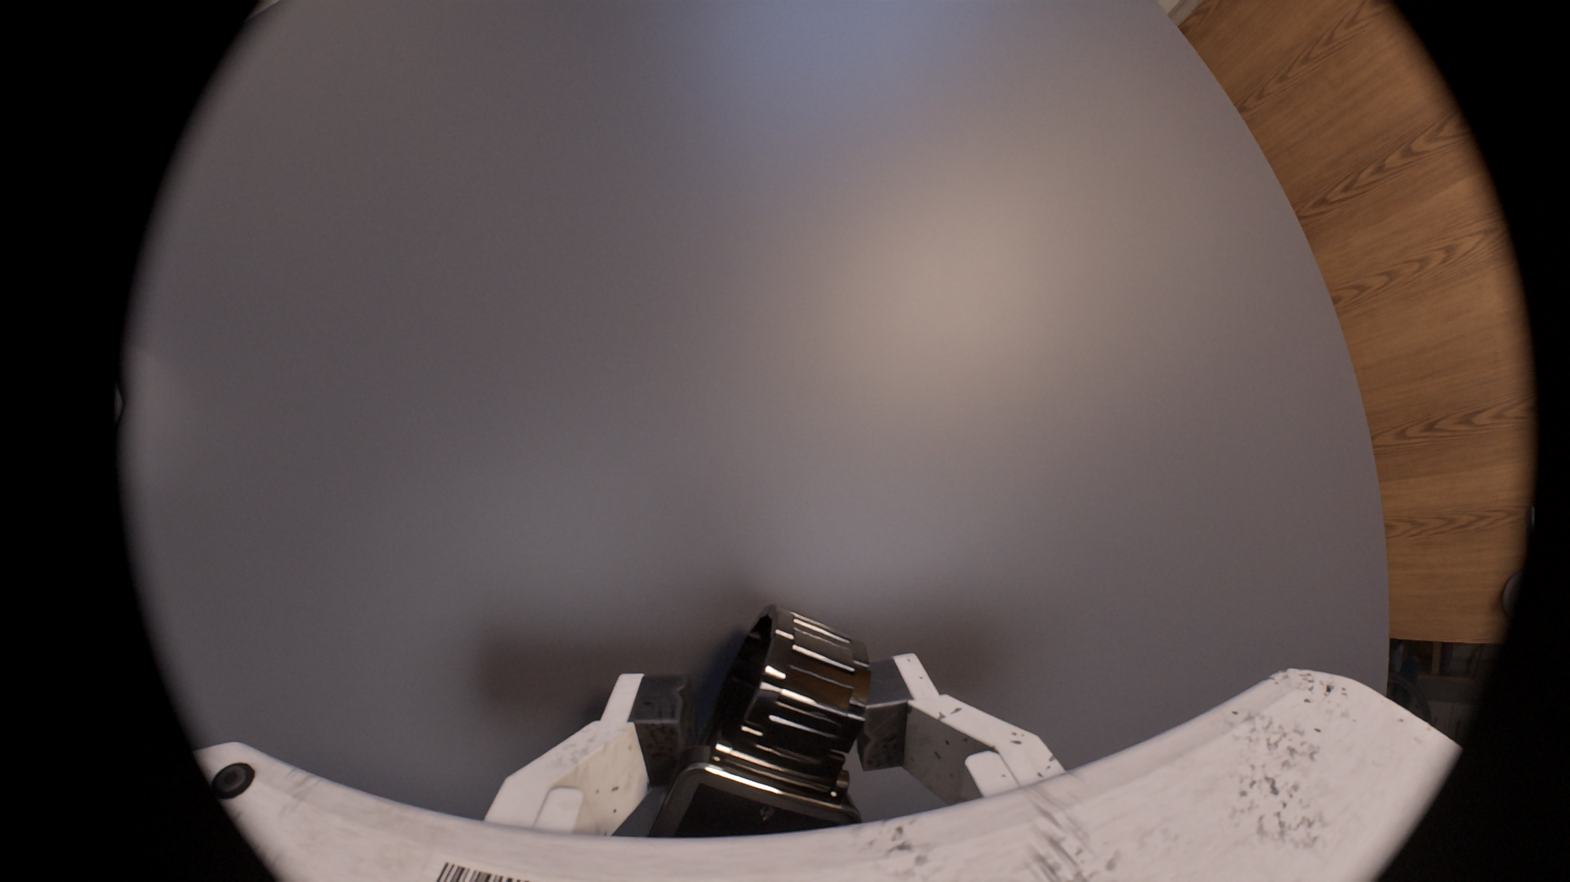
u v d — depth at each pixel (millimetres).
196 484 72
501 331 108
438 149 111
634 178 124
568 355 111
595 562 104
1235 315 178
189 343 76
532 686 95
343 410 93
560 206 117
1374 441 391
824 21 154
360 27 108
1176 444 152
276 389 87
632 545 107
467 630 93
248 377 84
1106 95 188
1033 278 148
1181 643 138
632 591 105
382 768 78
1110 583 135
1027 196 156
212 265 82
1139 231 169
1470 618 236
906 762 77
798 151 137
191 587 66
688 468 114
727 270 125
